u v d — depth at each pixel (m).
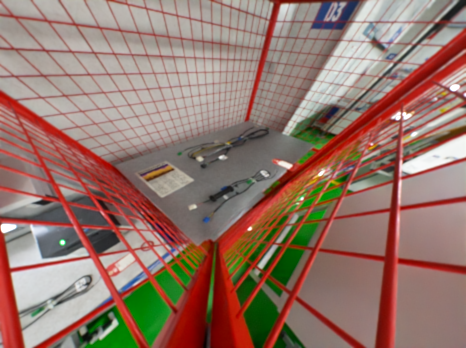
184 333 0.085
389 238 0.065
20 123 0.225
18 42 0.334
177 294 1.083
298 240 1.477
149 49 0.501
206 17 0.542
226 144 0.757
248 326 0.987
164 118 0.754
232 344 0.072
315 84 0.817
